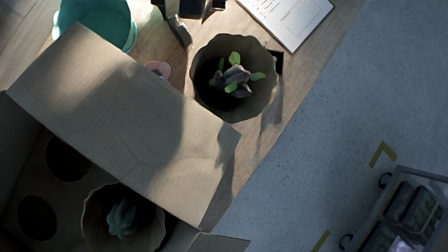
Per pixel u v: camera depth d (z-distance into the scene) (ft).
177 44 2.379
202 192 1.473
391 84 6.021
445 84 6.424
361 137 5.930
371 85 5.910
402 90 6.098
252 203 5.560
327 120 5.745
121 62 1.531
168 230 1.928
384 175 5.978
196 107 1.638
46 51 1.344
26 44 1.923
